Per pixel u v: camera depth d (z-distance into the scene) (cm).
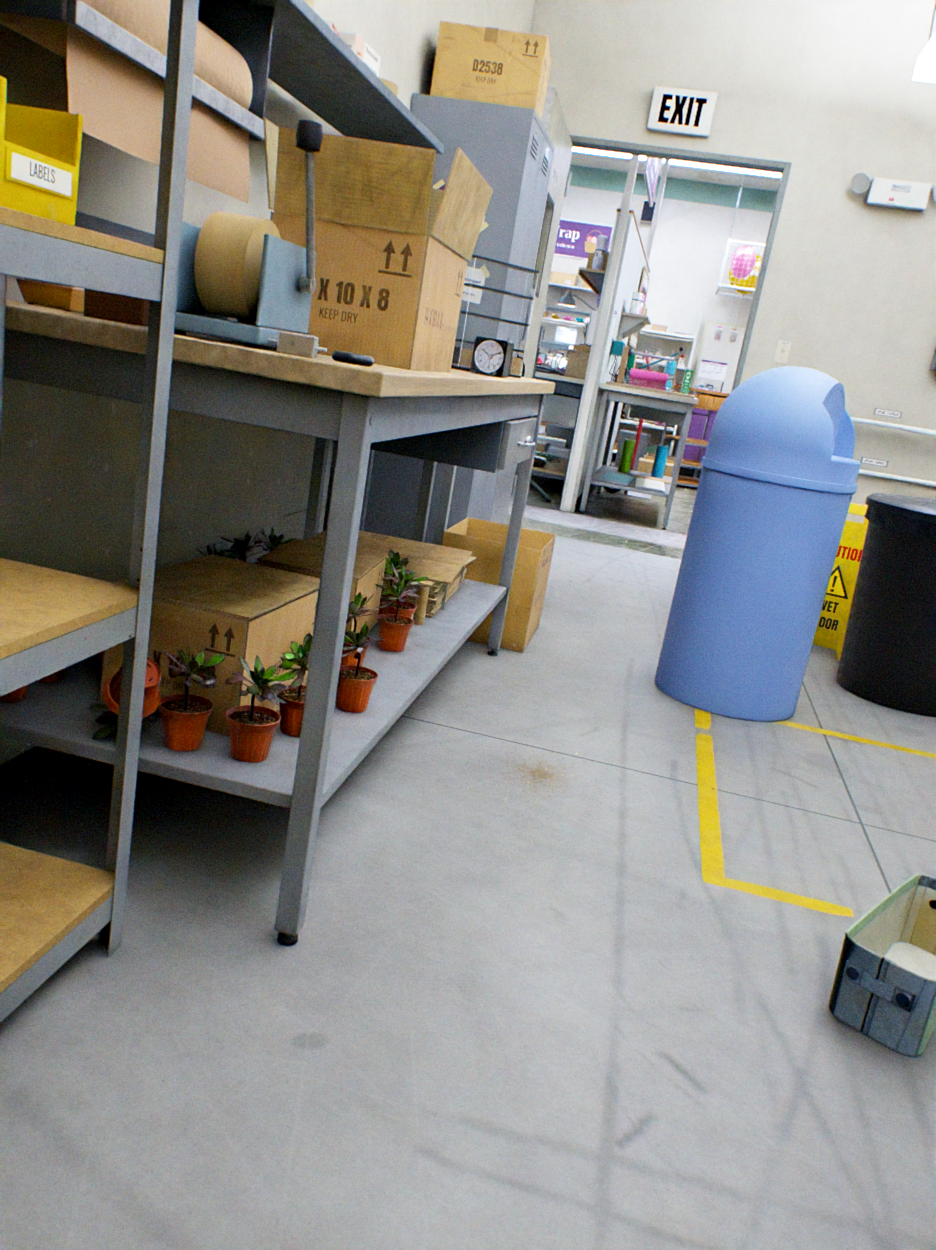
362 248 164.7
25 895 140.8
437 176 369.1
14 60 166.3
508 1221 115.9
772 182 1086.0
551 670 327.9
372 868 186.8
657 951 175.5
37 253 101.0
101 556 223.1
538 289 524.7
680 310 1175.0
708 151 525.6
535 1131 129.9
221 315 145.8
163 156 124.7
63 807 190.3
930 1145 140.2
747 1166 130.4
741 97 517.0
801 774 272.5
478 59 362.6
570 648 357.8
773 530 295.5
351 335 168.3
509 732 266.7
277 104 261.7
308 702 148.6
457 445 259.4
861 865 223.3
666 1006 160.5
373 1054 138.7
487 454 258.2
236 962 153.3
